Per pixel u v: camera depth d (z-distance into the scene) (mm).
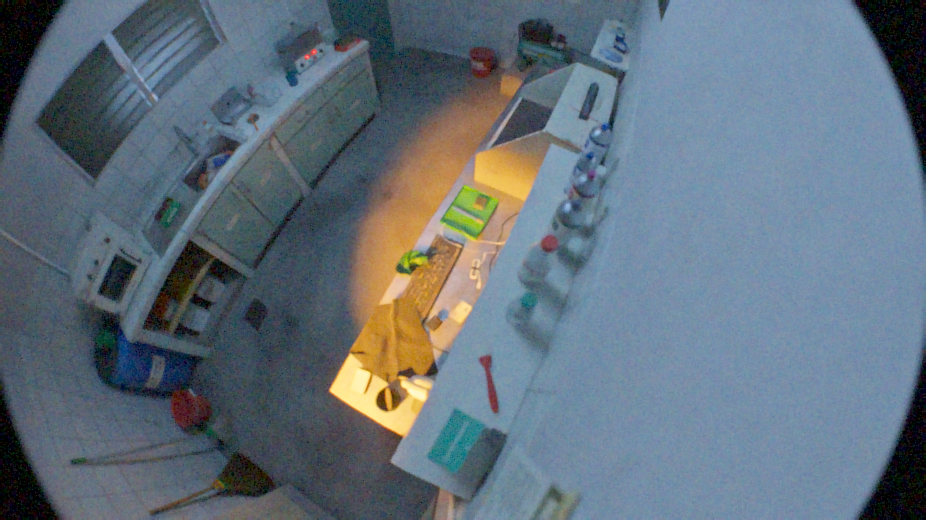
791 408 73
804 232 99
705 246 218
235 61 1548
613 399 272
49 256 647
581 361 428
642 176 494
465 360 680
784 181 123
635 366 263
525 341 695
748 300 139
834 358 57
